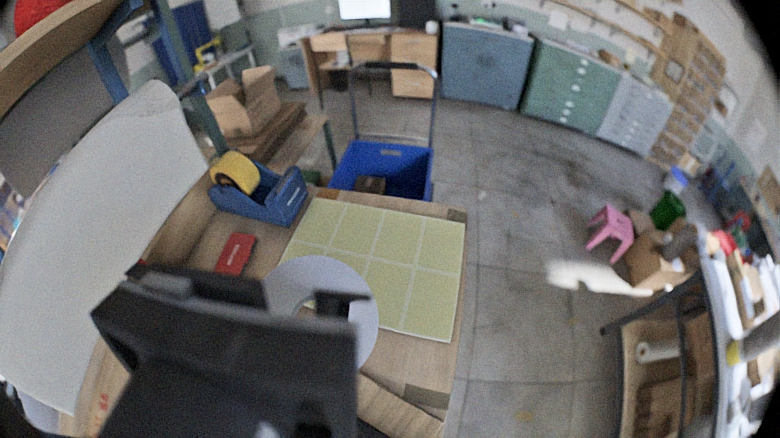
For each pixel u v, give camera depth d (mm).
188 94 275
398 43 1852
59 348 80
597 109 1673
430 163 1051
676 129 1232
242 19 2267
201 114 491
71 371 85
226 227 462
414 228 423
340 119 2193
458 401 858
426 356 305
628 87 1295
